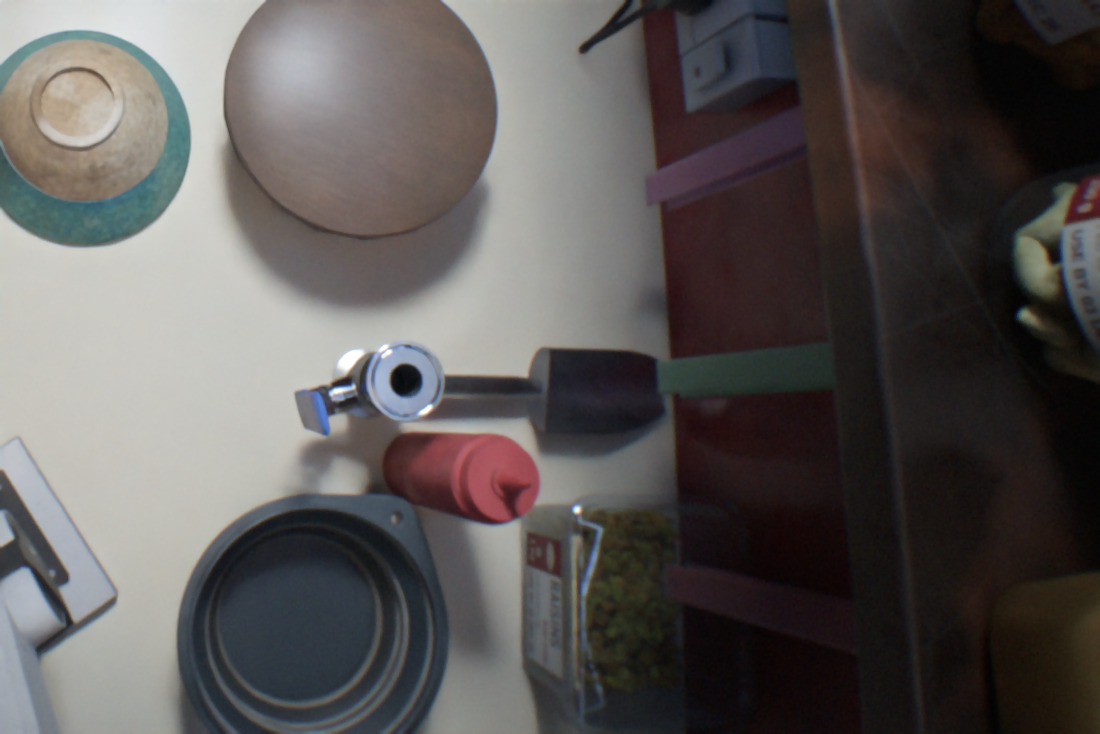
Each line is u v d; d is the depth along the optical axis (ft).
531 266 2.496
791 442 1.935
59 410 2.335
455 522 2.293
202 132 2.565
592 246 2.520
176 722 2.129
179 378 2.371
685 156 2.452
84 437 2.318
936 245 0.786
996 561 0.706
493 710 2.162
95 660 2.163
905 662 0.686
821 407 1.858
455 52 2.323
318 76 2.270
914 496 0.720
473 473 1.798
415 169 2.225
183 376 2.373
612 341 2.445
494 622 2.224
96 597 2.171
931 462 0.729
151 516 2.269
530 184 2.564
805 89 0.878
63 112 2.298
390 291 2.460
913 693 0.677
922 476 0.725
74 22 2.641
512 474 1.758
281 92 2.266
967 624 0.690
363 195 2.210
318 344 2.412
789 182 2.030
